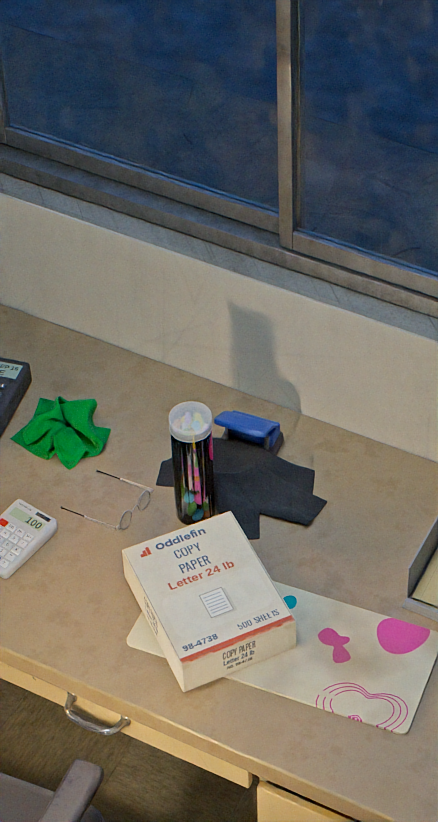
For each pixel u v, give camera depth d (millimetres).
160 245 2902
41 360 3025
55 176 2983
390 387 2826
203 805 3341
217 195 2893
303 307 2815
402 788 2353
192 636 2463
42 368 3008
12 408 2892
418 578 2648
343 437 2907
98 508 2745
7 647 2512
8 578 2618
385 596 2628
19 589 2602
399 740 2416
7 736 3446
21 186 3012
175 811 3327
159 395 2968
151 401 2955
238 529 2636
